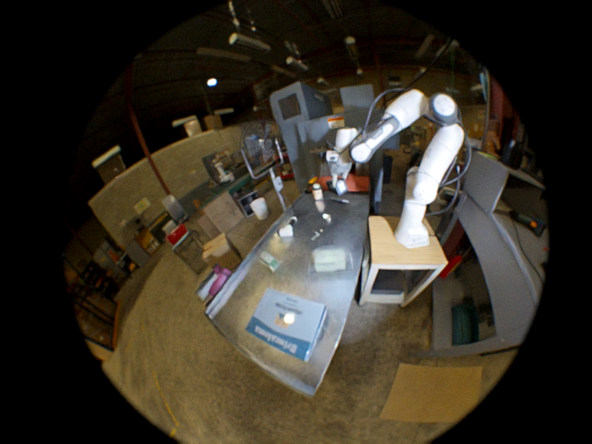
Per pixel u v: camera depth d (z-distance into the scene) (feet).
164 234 12.456
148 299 5.039
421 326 2.315
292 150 5.109
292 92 3.266
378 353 2.267
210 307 1.638
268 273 2.072
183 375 1.928
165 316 4.016
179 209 7.648
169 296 5.080
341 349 2.641
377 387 1.579
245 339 1.294
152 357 2.072
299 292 1.708
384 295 3.036
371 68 13.278
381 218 2.645
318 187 3.338
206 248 5.308
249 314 1.572
